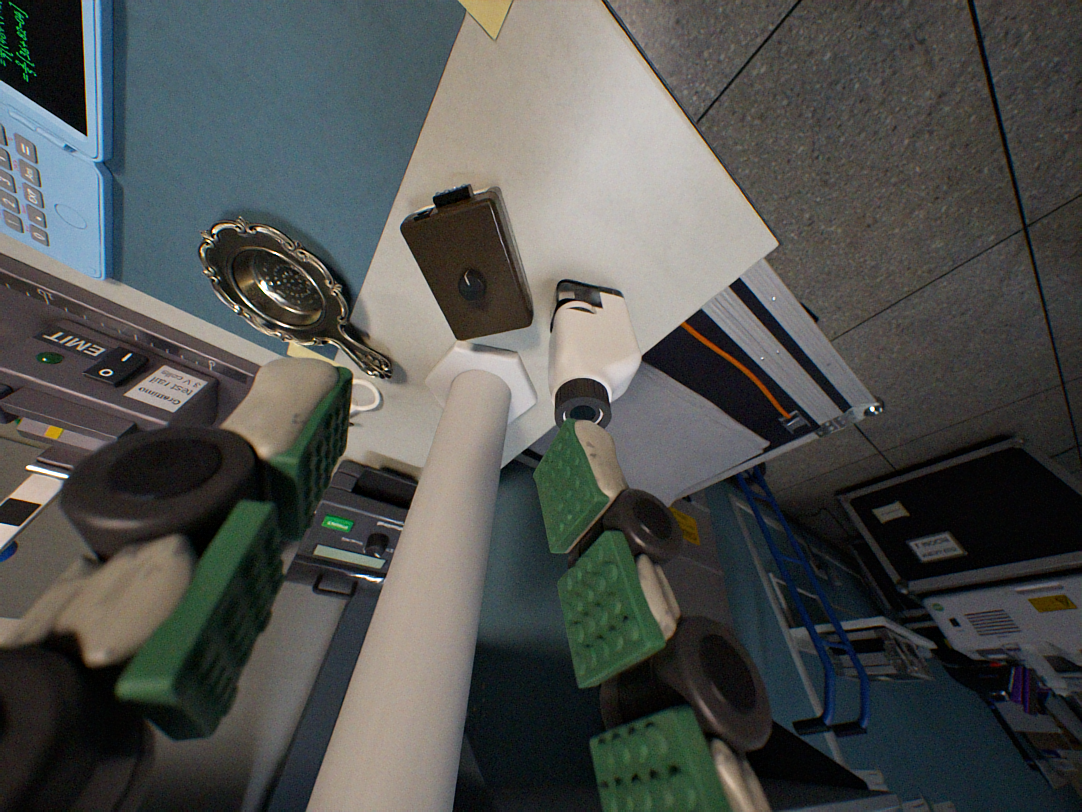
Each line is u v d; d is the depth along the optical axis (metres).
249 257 0.221
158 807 0.327
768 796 0.553
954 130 0.835
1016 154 0.865
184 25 0.150
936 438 1.682
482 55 0.154
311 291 0.241
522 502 0.880
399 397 0.320
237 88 0.165
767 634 1.285
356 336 0.270
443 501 0.192
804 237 1.026
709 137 0.861
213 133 0.178
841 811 0.538
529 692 0.633
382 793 0.114
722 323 0.517
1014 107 0.801
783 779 0.765
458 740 0.138
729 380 0.602
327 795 0.115
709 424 0.668
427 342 0.272
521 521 0.844
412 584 0.160
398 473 0.420
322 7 0.145
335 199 0.199
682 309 0.243
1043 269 1.070
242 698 0.396
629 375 0.179
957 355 1.318
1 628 0.327
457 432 0.229
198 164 0.188
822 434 0.697
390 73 0.159
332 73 0.160
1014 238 1.008
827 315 1.213
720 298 0.488
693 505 1.320
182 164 0.188
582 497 0.066
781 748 0.789
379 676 0.136
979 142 0.850
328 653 0.449
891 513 1.796
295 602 0.471
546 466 0.084
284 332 0.249
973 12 0.700
